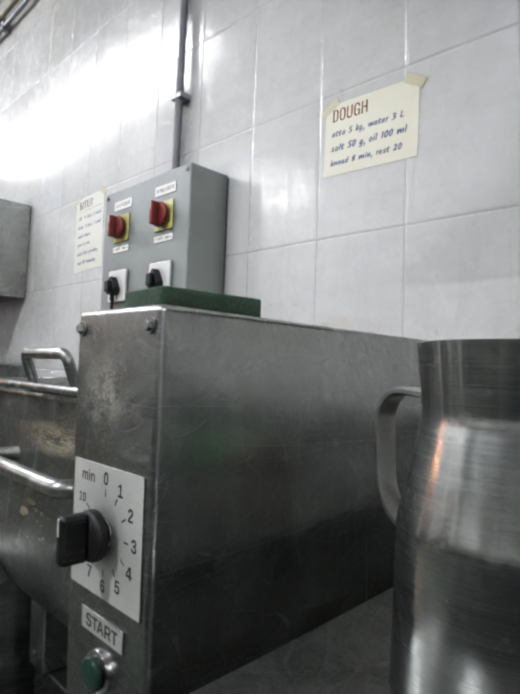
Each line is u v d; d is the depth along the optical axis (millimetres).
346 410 515
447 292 880
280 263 1149
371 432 548
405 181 946
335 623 356
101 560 393
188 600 374
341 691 278
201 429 384
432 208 907
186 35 1415
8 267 2060
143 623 354
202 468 384
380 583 562
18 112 2303
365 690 280
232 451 406
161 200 1274
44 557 662
